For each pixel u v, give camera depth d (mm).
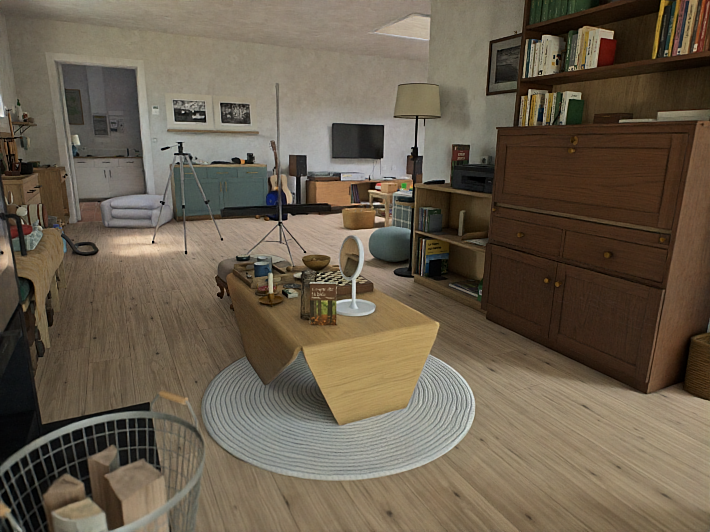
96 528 1019
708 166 1966
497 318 3005
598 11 2325
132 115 8937
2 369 1368
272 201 6863
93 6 5200
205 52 6684
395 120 8284
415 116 4024
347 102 7809
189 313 3114
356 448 1743
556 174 2478
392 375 1944
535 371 2388
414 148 3879
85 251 4798
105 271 4078
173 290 3589
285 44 7029
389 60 7977
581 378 2323
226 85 6908
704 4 1918
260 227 6327
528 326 2722
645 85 2408
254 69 7033
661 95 2344
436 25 3861
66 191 6257
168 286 3686
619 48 2509
